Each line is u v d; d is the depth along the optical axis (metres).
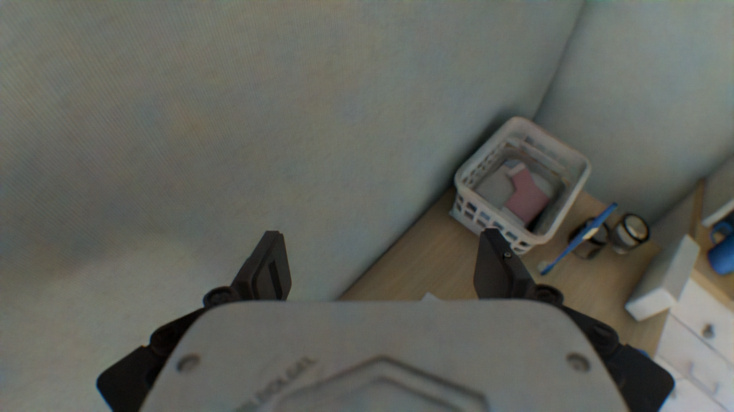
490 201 0.523
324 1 0.148
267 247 0.127
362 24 0.179
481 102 0.435
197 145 0.147
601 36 0.618
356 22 0.174
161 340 0.089
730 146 0.525
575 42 0.675
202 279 0.209
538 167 0.568
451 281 0.473
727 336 0.489
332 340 0.067
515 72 0.479
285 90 0.169
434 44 0.251
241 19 0.123
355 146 0.260
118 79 0.099
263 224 0.228
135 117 0.113
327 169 0.249
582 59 0.690
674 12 0.467
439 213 0.538
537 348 0.062
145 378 0.079
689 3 0.435
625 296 0.449
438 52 0.264
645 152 0.708
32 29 0.066
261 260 0.120
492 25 0.310
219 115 0.146
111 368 0.080
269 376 0.058
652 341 0.406
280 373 0.059
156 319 0.192
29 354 0.121
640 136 0.695
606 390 0.051
